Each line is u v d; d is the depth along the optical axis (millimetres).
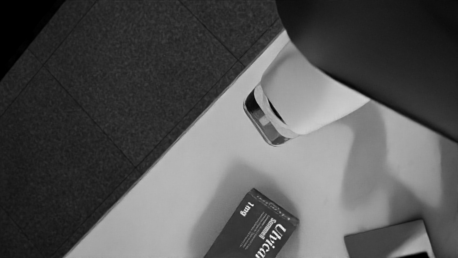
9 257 1693
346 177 475
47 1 1589
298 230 491
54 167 1624
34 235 1660
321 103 156
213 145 510
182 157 520
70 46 1582
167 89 1499
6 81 1655
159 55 1500
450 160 449
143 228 537
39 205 1648
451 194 450
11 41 1635
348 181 475
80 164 1596
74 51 1579
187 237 524
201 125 512
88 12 1557
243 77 497
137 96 1528
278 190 494
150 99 1516
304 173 486
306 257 490
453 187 450
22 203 1666
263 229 468
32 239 1663
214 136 509
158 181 529
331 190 480
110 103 1554
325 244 484
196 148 515
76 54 1577
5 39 1640
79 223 1610
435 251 457
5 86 1658
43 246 1653
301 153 486
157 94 1509
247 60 1427
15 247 1684
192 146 516
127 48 1528
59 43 1592
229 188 508
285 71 166
